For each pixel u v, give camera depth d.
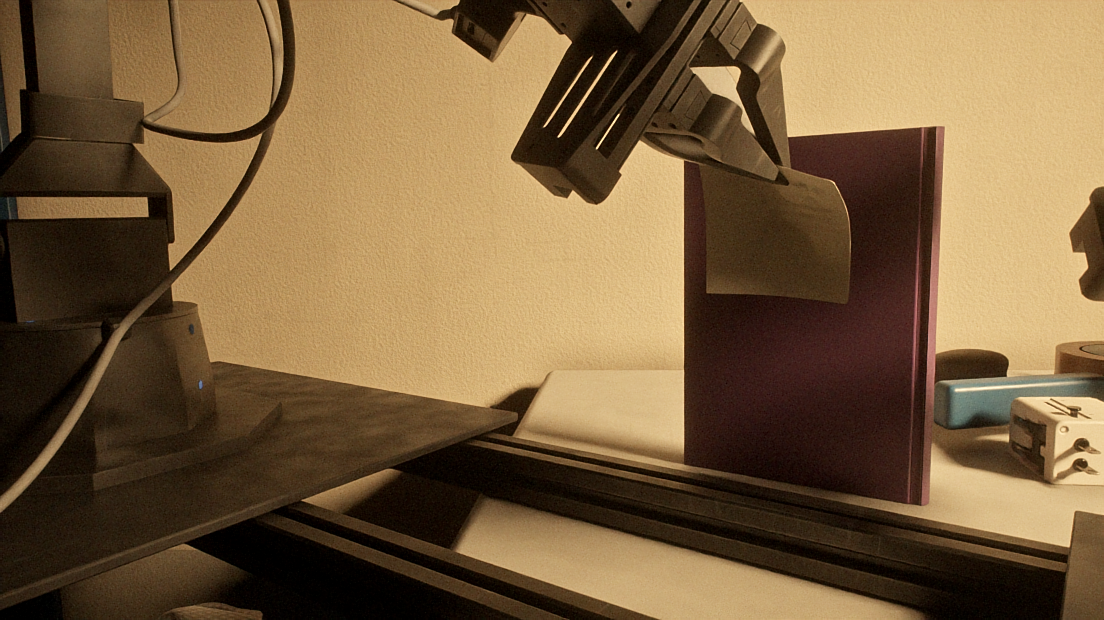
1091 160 0.798
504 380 0.896
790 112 0.824
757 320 0.483
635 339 0.874
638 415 0.654
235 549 0.380
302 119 0.882
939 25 0.797
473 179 0.870
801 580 0.358
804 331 0.468
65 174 0.449
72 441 0.428
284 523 0.362
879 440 0.451
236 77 0.884
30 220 0.438
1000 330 0.830
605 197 0.297
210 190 0.905
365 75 0.867
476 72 0.854
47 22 0.438
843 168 0.444
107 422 0.433
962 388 0.543
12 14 0.902
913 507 0.442
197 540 0.401
